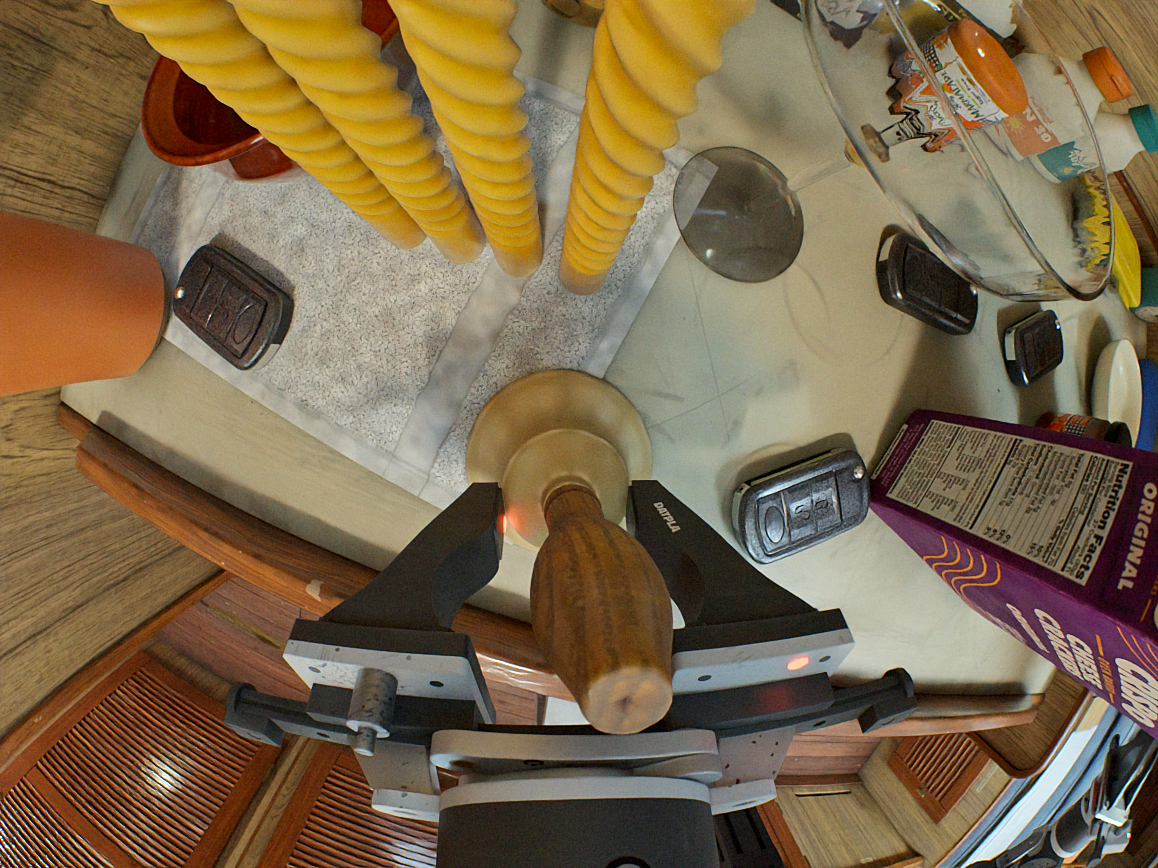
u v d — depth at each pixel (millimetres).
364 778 978
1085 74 83
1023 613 137
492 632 210
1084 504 97
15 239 66
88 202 159
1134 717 75
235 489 210
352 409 205
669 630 71
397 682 88
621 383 216
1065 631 105
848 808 1128
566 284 193
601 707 58
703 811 69
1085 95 95
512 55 54
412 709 90
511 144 84
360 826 813
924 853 819
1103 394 211
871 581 241
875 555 238
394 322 201
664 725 94
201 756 794
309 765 925
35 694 147
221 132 158
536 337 206
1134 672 62
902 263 201
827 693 92
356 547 219
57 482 201
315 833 725
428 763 85
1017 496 131
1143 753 93
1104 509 87
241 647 1112
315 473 212
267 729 85
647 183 88
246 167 139
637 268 205
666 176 199
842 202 209
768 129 201
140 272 154
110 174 168
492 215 122
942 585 247
